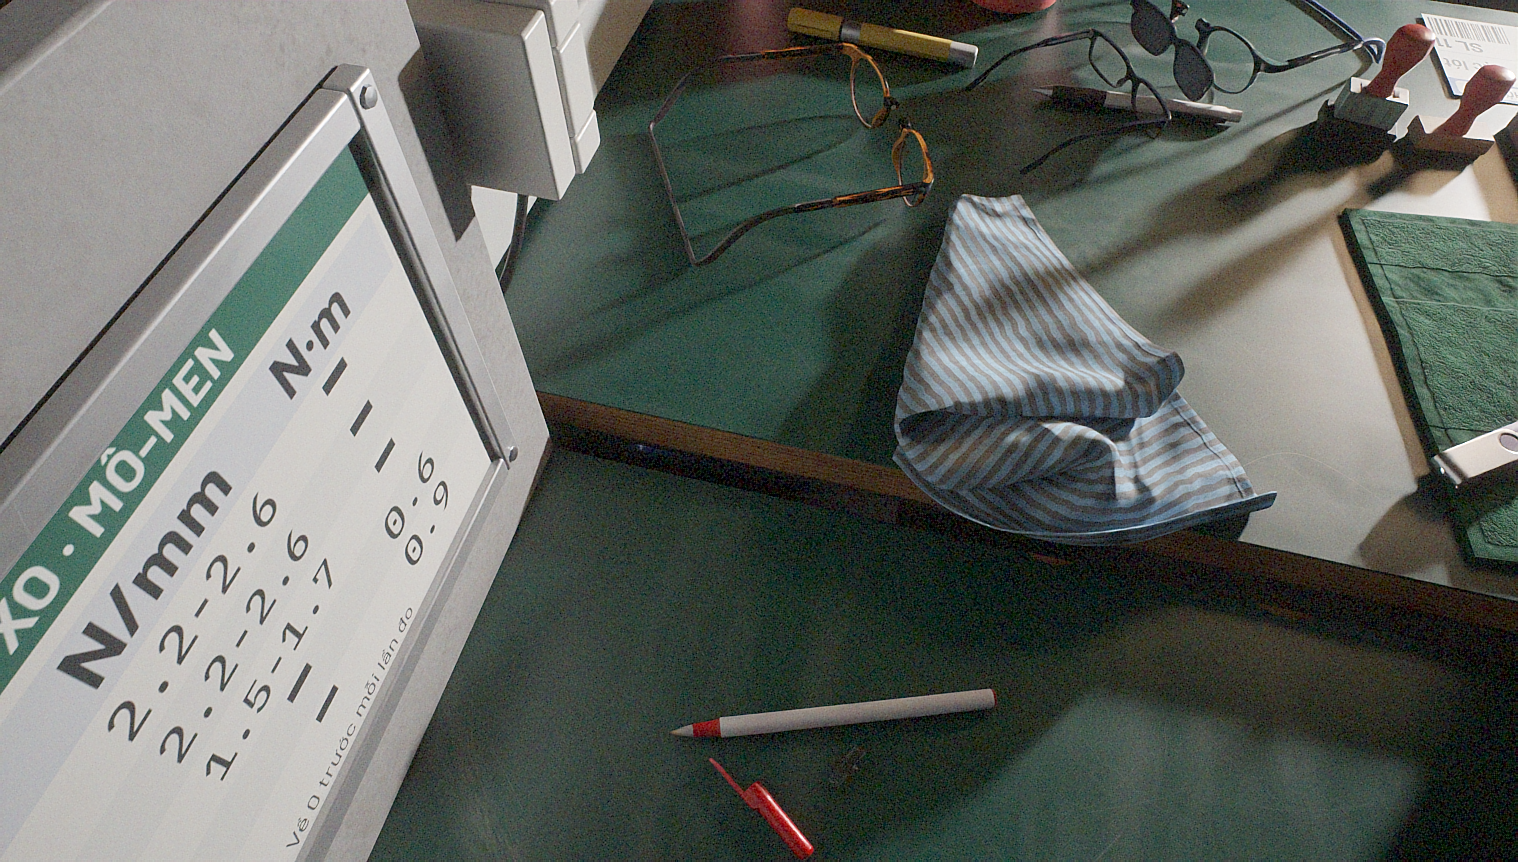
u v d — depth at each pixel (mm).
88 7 168
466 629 405
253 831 267
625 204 545
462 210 321
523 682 399
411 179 268
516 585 425
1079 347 465
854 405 462
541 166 319
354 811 336
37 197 165
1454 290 508
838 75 621
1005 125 593
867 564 433
